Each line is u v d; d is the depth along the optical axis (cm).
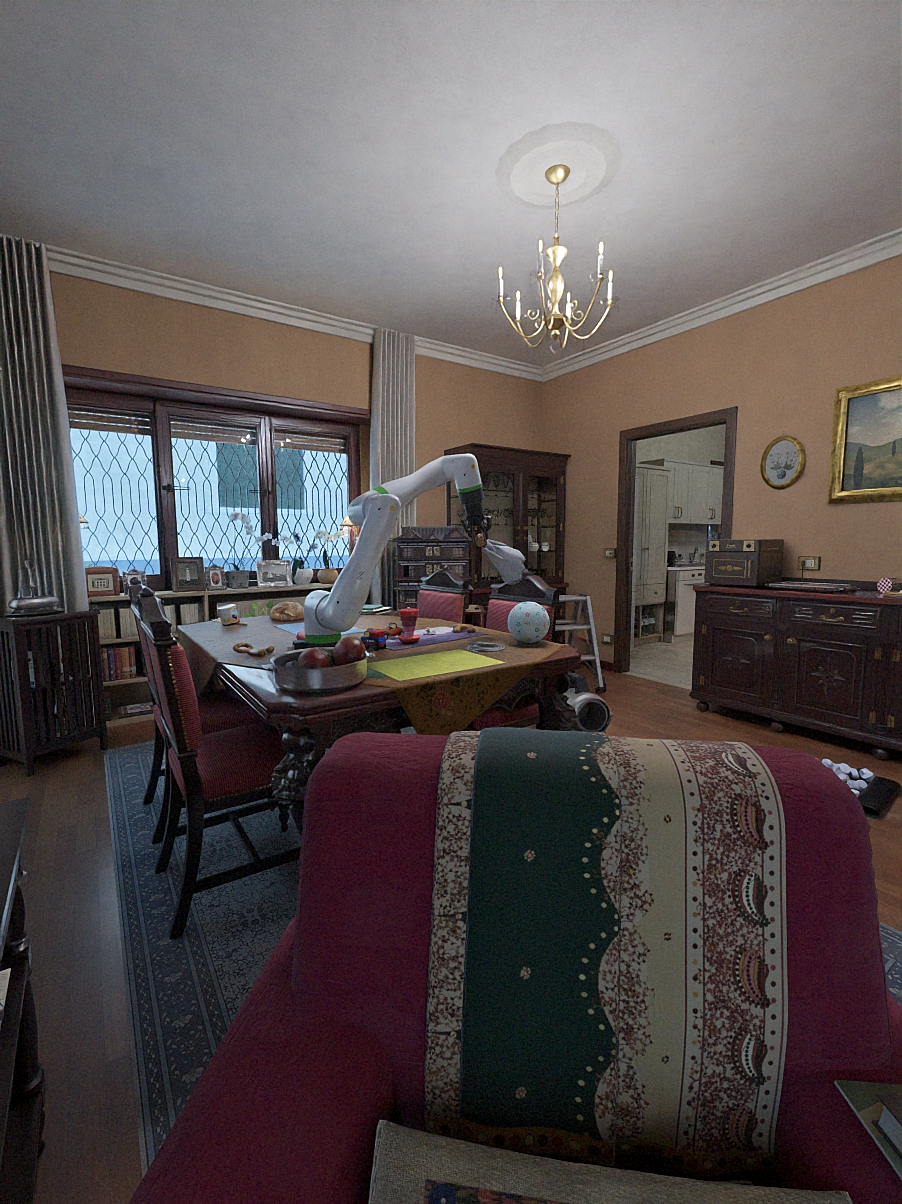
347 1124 57.1
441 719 167.9
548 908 66.4
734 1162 62.4
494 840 68.2
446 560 415.3
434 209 276.9
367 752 78.6
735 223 291.3
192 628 271.2
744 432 382.8
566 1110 62.9
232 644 227.8
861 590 322.4
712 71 196.7
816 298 340.5
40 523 314.4
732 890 65.1
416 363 460.1
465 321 417.8
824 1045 61.6
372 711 154.2
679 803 68.1
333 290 364.8
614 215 283.2
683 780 70.1
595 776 70.4
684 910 65.3
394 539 411.1
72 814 239.1
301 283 354.6
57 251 309.7
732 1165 62.5
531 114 215.8
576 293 372.1
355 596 179.7
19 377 303.3
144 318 344.9
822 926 63.8
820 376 341.6
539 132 224.7
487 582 475.0
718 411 395.8
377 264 331.2
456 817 70.0
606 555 487.9
